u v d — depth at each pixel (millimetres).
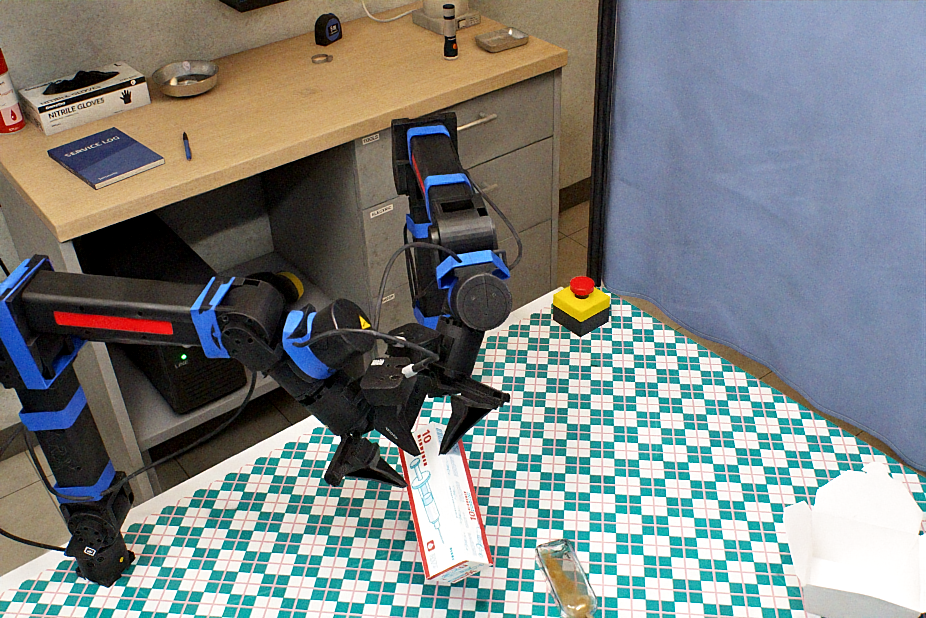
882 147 1201
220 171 1914
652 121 1503
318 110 2118
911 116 1156
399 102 2135
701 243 1517
